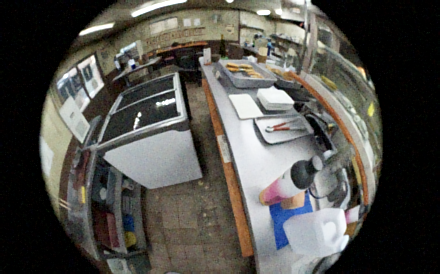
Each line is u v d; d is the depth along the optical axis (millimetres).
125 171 700
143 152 607
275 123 436
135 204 930
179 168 884
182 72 1155
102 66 1491
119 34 1365
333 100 233
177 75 859
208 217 1028
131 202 924
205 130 1691
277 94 494
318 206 217
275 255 161
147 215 1002
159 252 731
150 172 811
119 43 1670
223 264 673
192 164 890
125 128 527
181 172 951
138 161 657
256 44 2700
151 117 559
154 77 1124
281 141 363
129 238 571
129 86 1622
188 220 1006
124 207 851
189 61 2018
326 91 257
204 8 1525
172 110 578
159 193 1175
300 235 135
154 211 1041
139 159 645
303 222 141
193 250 793
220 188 1213
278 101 456
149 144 574
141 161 667
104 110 2071
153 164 736
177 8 1321
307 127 420
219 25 2144
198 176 1130
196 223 988
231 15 1799
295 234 153
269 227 224
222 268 637
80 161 381
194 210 1076
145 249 624
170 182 1072
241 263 661
